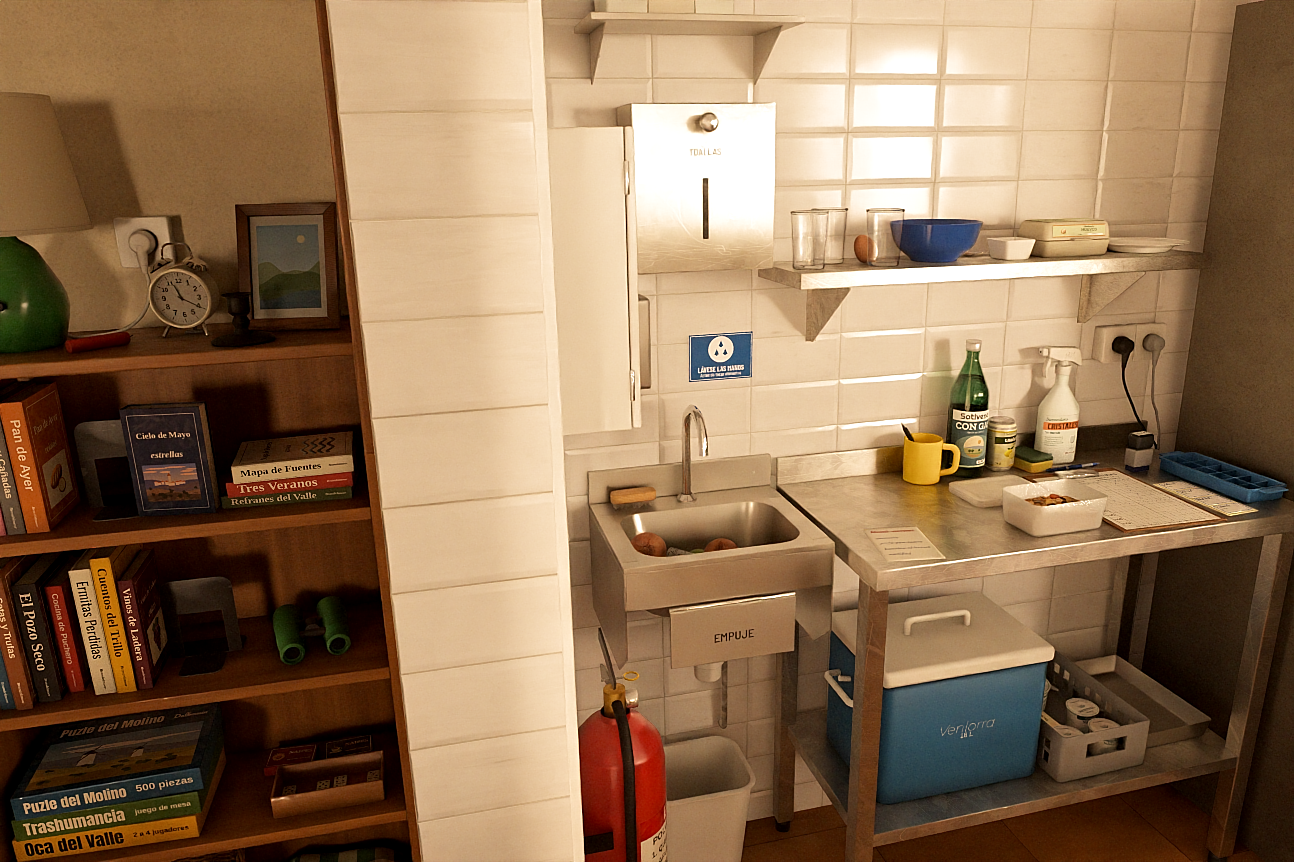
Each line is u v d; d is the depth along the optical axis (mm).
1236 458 2004
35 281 1387
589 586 1957
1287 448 1879
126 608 1493
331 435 1642
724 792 1888
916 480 1957
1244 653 1918
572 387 1165
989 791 1870
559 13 1635
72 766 1599
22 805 1523
